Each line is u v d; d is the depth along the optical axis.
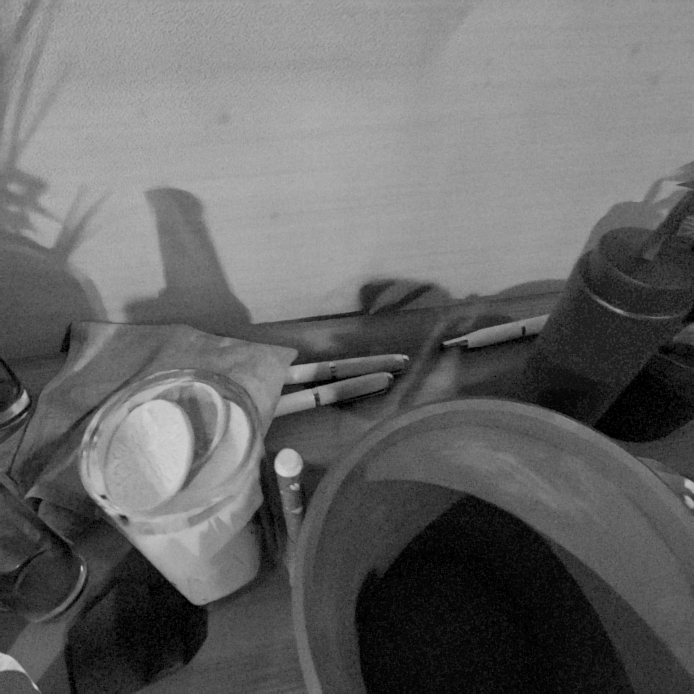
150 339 0.405
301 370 0.379
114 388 0.370
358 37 0.285
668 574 0.188
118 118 0.292
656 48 0.326
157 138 0.305
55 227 0.337
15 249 0.343
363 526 0.227
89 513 0.287
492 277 0.464
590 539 0.222
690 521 0.181
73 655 0.256
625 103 0.352
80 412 0.354
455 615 0.274
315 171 0.344
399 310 0.473
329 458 0.348
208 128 0.307
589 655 0.221
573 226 0.435
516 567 0.268
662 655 0.183
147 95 0.286
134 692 0.254
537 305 0.458
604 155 0.383
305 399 0.363
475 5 0.284
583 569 0.229
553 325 0.262
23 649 0.267
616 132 0.369
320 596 0.179
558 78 0.328
